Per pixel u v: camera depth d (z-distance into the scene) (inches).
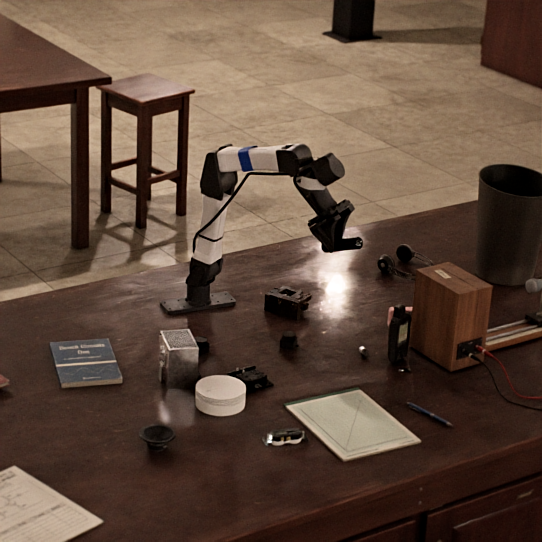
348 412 142.10
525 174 173.55
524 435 140.39
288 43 388.29
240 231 272.09
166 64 365.46
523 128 334.24
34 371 146.90
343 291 167.52
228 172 155.38
